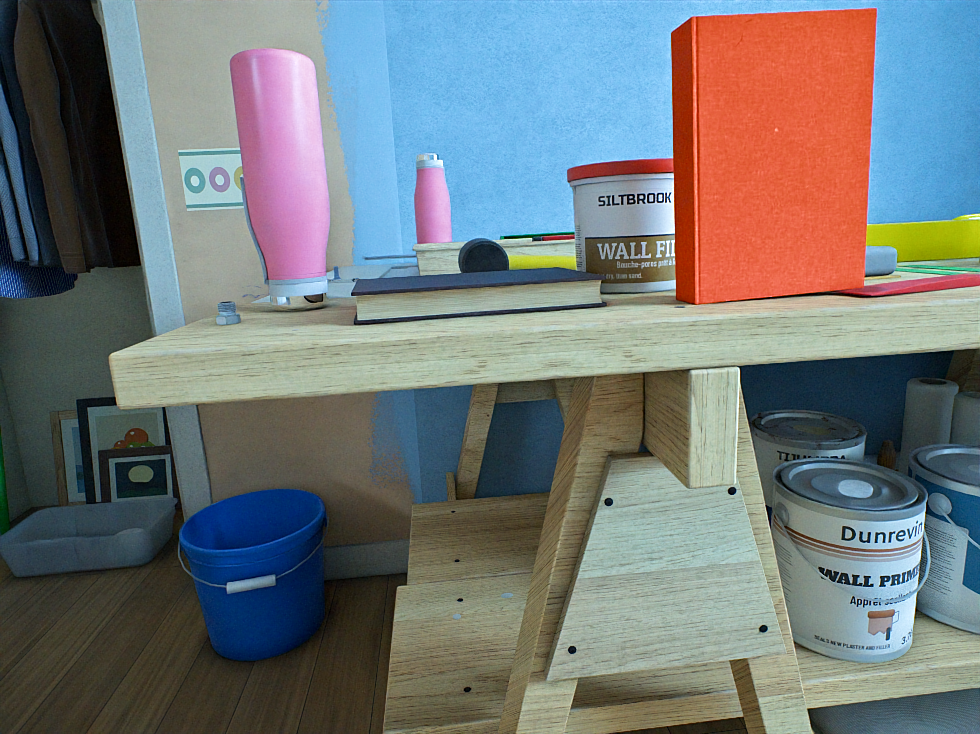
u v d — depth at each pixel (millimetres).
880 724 989
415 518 1158
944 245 796
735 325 426
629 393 522
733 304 469
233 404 1478
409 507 1577
